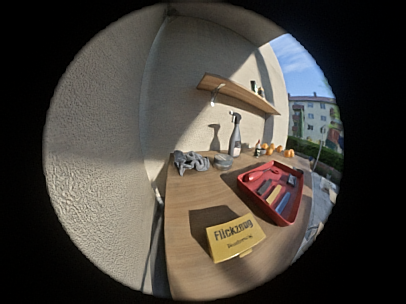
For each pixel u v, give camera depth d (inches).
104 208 3.23
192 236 2.99
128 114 10.44
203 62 13.33
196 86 15.90
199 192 7.23
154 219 15.59
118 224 3.93
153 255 5.28
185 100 16.65
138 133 15.71
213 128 20.42
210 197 6.51
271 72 16.85
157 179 21.21
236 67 15.02
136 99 12.23
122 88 6.58
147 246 6.07
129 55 3.71
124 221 5.25
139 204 11.34
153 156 19.00
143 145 17.53
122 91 6.87
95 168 3.71
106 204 3.78
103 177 4.67
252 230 2.10
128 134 11.28
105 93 3.76
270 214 2.75
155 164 19.75
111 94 4.84
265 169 9.74
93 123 3.33
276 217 2.13
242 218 3.15
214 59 13.21
